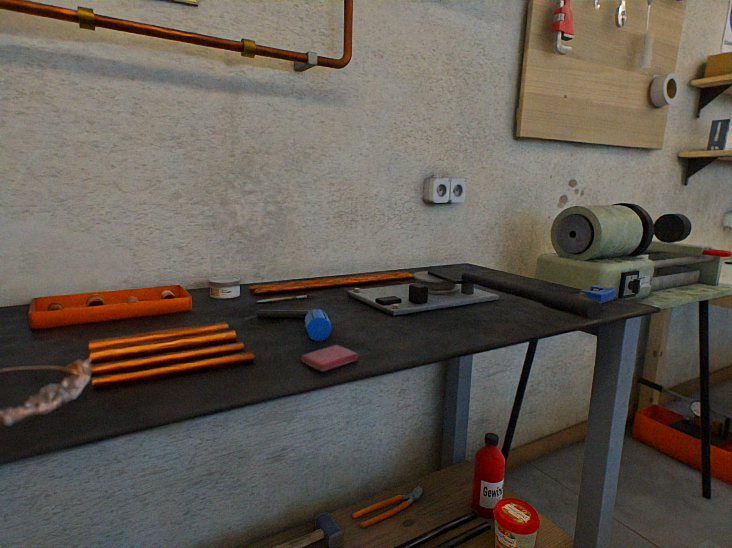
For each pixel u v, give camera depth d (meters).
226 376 0.636
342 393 1.425
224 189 1.130
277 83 1.150
